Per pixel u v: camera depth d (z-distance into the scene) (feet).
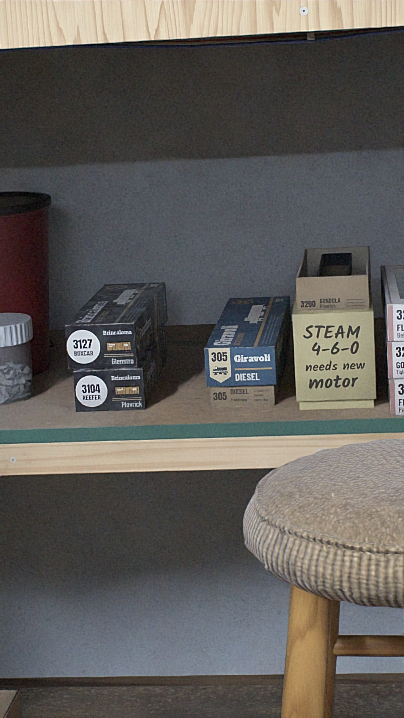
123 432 5.444
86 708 7.341
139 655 7.510
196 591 7.404
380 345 6.408
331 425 5.364
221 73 6.825
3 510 7.405
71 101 6.919
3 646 7.570
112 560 7.410
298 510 4.400
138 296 6.081
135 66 6.855
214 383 5.583
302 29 3.972
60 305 7.142
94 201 7.014
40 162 6.996
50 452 5.488
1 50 4.579
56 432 5.468
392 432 5.350
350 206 6.906
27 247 6.080
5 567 7.472
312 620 4.363
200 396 5.774
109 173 6.977
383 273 5.866
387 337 5.389
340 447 4.955
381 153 6.838
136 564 7.402
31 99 6.934
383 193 6.878
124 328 5.602
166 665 7.509
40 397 5.902
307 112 6.828
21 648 7.563
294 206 6.930
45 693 7.527
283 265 6.997
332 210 6.918
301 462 4.801
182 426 5.418
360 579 4.174
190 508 7.310
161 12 3.997
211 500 7.290
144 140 6.927
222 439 5.414
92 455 5.475
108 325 5.606
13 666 7.590
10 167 7.015
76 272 7.098
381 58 6.743
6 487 7.376
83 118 6.931
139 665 7.523
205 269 7.036
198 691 7.448
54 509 7.378
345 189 6.890
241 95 6.839
